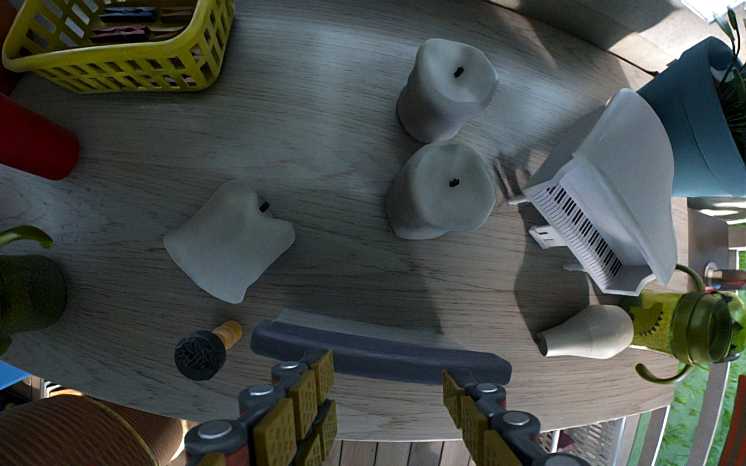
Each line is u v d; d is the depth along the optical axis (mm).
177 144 249
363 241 263
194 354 163
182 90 245
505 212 285
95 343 220
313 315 243
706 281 743
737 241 843
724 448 661
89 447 300
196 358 163
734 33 217
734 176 173
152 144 246
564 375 277
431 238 272
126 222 236
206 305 239
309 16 279
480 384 106
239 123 259
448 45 217
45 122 188
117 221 235
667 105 214
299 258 254
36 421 271
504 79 302
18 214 218
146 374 225
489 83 216
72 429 303
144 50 167
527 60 310
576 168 205
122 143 242
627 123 191
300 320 215
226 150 255
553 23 331
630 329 232
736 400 689
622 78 335
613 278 226
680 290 315
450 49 217
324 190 263
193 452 50
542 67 313
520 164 293
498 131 293
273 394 81
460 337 266
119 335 225
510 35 311
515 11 329
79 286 223
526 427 71
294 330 161
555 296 284
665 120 219
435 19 299
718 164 180
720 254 780
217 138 255
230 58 264
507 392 267
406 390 255
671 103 209
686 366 204
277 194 257
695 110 183
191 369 163
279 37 272
